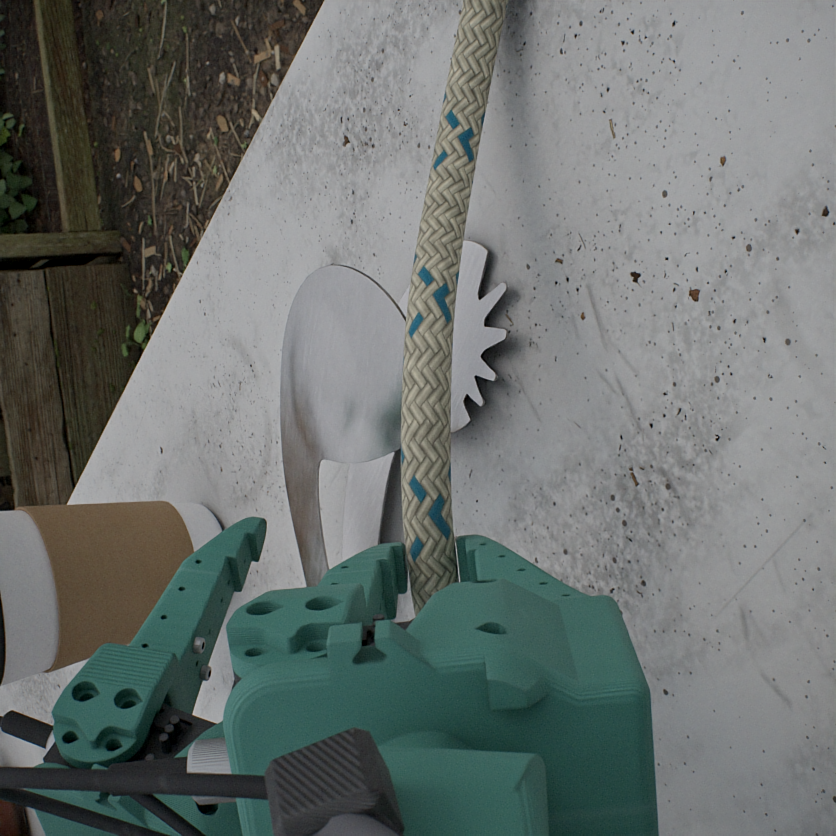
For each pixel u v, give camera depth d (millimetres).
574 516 314
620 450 297
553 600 215
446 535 271
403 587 276
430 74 343
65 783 147
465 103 302
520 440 328
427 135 347
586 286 301
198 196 2185
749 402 263
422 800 142
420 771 148
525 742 186
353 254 386
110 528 455
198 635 302
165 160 2285
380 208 371
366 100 370
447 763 150
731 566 272
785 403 255
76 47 2484
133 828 213
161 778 142
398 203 363
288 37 1866
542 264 313
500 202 324
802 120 244
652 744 189
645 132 279
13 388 2324
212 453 488
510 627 192
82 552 442
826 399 247
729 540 272
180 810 247
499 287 323
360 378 317
